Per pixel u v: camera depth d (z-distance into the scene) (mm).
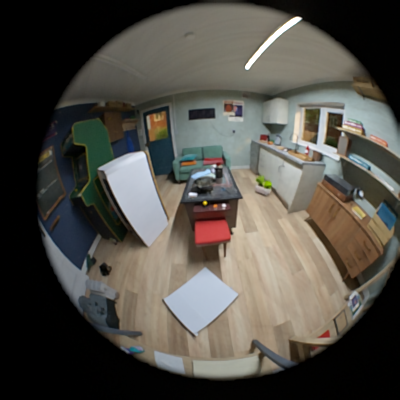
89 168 652
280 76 1165
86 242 700
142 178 1027
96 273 544
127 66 410
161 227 1406
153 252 1120
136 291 635
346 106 547
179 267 1004
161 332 323
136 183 959
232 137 2899
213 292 737
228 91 2193
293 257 1031
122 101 1247
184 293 704
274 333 342
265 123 2740
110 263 789
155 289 729
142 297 601
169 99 2098
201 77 1473
